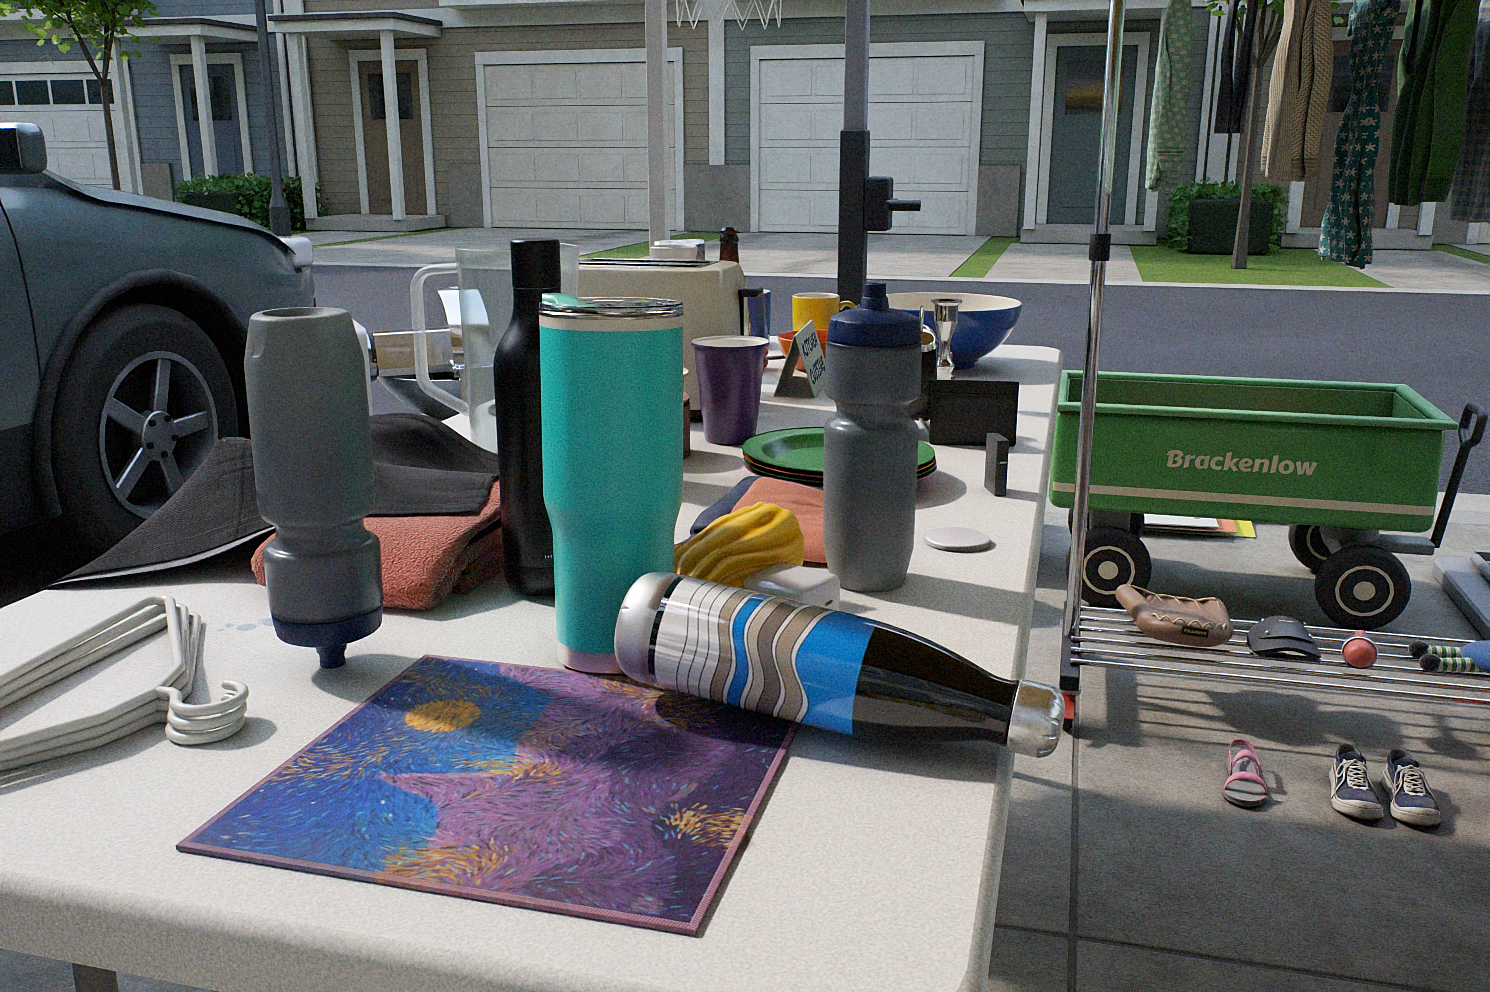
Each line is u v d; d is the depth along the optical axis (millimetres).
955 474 1333
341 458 782
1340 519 2838
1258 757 2290
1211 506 2904
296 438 768
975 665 715
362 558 806
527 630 904
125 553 1020
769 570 926
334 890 588
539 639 888
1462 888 1885
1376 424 2749
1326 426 2801
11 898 598
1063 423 2947
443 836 628
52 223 2917
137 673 831
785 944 548
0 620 925
